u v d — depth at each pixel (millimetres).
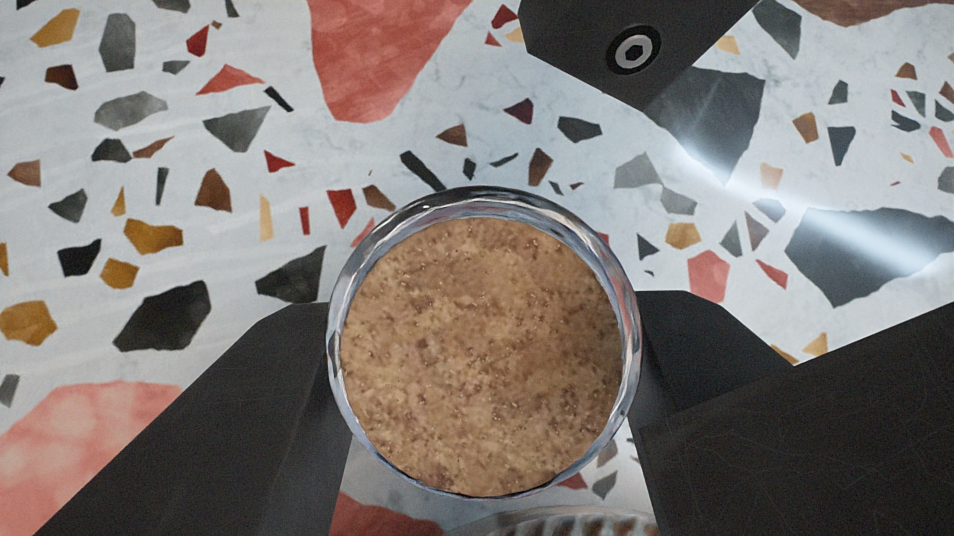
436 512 188
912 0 254
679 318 91
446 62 231
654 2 71
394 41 232
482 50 233
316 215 211
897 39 248
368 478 189
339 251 208
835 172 229
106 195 208
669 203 221
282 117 220
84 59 221
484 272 80
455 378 82
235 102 220
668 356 83
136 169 211
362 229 211
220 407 80
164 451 74
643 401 92
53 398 189
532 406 81
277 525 68
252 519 65
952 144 236
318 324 95
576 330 80
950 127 238
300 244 208
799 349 210
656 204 221
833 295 216
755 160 228
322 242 208
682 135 229
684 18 74
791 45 244
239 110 220
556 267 80
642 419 93
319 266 206
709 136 230
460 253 81
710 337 86
